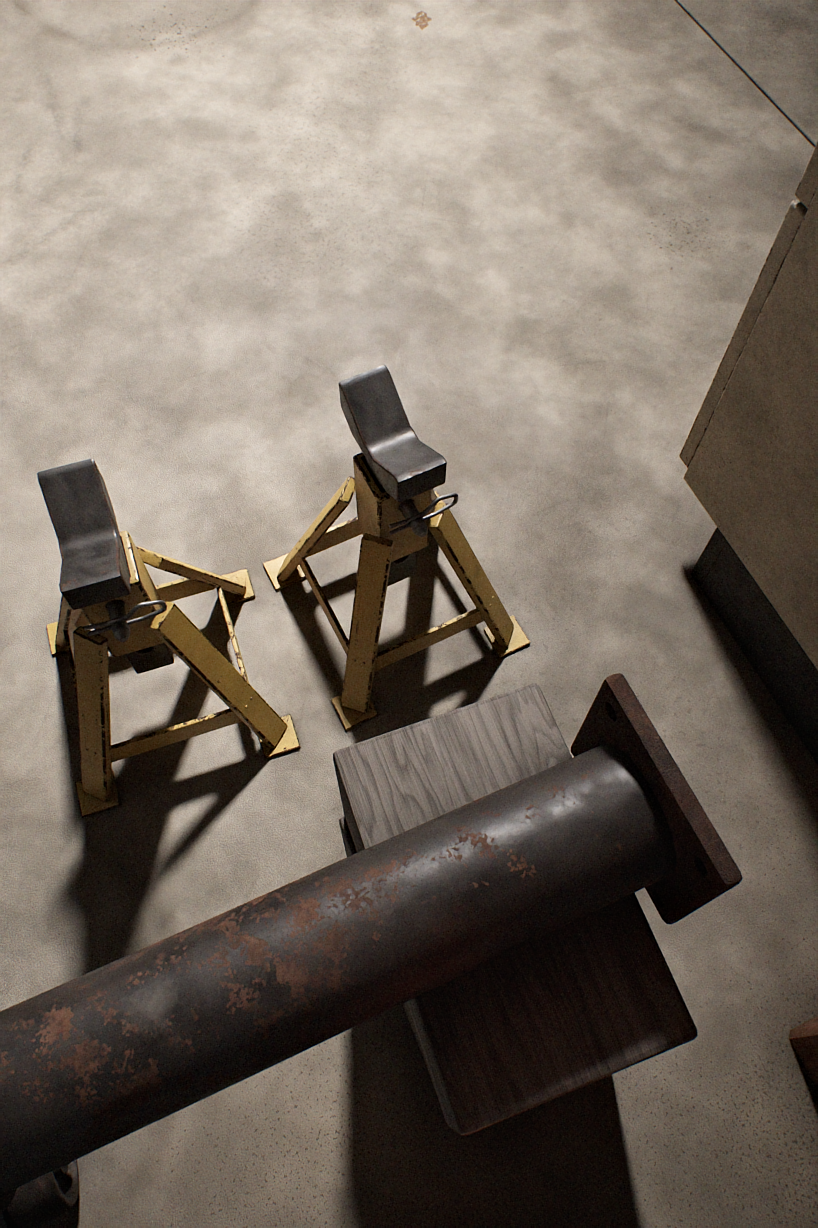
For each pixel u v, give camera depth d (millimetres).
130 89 1304
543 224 1191
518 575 960
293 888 471
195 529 981
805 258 650
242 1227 704
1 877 818
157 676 905
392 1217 707
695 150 1258
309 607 941
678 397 1067
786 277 674
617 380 1078
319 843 834
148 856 827
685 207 1208
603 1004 517
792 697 869
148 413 1049
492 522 989
